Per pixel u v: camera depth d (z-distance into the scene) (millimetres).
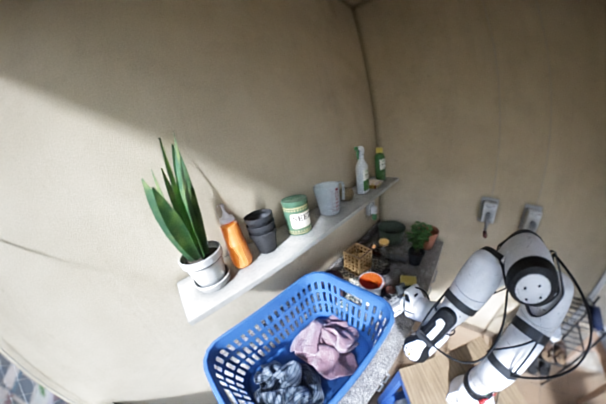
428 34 577
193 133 440
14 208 147
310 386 475
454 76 613
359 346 608
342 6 695
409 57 731
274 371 532
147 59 294
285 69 580
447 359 501
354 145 981
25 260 173
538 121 374
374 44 825
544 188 451
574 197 311
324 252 969
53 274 230
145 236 405
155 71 320
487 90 519
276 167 657
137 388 385
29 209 178
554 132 323
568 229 363
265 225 508
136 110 322
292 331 749
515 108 446
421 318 460
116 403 317
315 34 627
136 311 399
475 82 546
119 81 269
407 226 1262
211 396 621
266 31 482
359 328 644
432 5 454
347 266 1039
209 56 398
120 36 221
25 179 162
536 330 154
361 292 585
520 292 171
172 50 326
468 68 535
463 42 474
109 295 343
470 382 309
